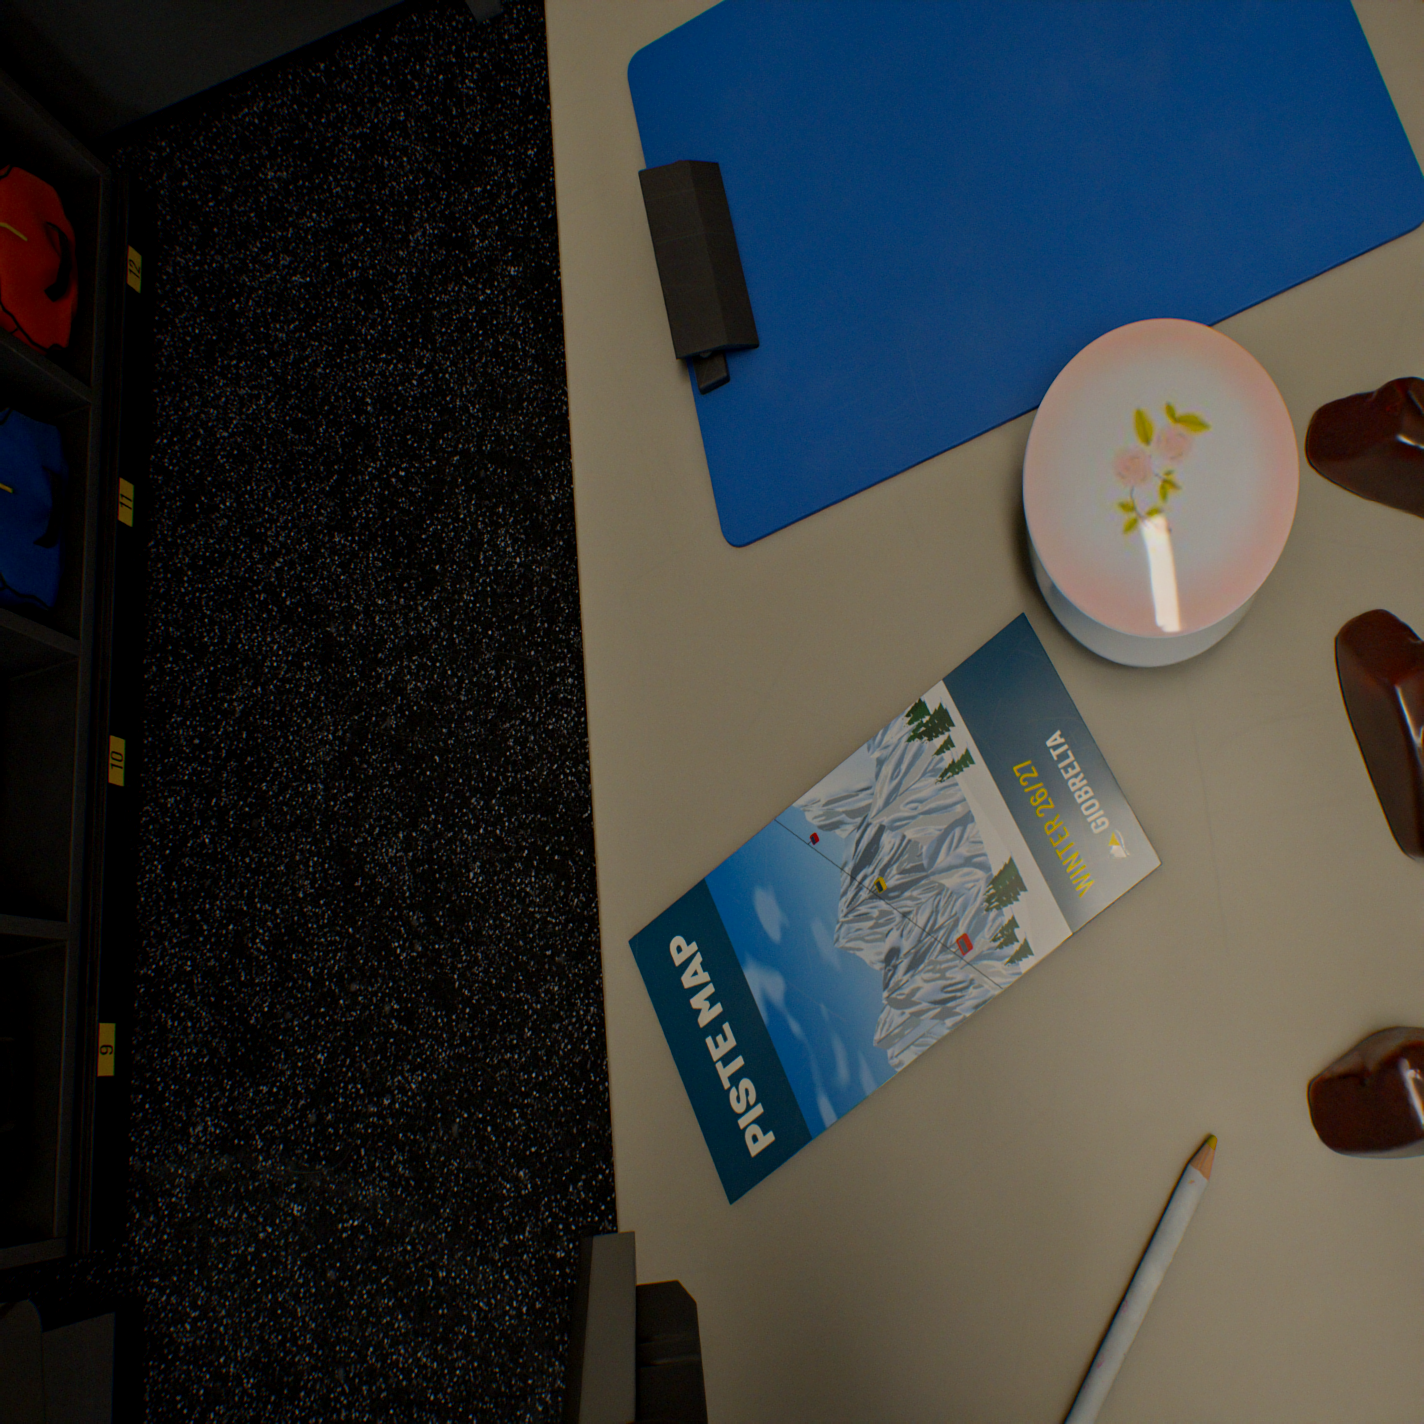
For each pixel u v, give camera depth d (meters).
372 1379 1.249
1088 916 0.420
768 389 0.501
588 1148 1.227
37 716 1.416
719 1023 0.453
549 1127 1.244
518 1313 1.215
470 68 1.567
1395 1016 0.388
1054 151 0.483
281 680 1.464
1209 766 0.421
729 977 0.456
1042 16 0.496
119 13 1.502
